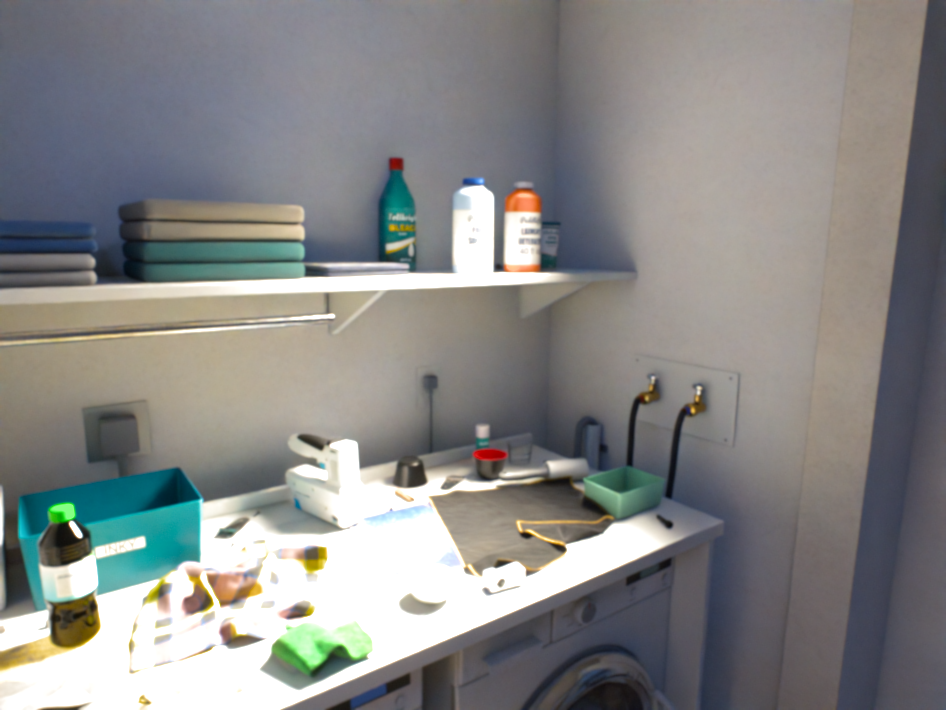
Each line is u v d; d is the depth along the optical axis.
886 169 1.133
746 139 1.393
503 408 1.921
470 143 1.705
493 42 1.698
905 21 1.086
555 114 1.861
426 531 1.263
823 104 1.255
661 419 1.655
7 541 1.231
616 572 1.143
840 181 1.198
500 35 1.708
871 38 1.131
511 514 1.345
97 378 1.278
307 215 1.476
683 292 1.567
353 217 1.544
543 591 1.056
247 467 1.487
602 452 1.851
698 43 1.464
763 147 1.364
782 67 1.313
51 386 1.234
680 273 1.568
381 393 1.666
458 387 1.809
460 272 1.434
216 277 1.117
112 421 1.267
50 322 1.217
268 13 1.358
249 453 1.484
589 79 1.745
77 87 1.184
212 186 1.347
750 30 1.360
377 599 1.019
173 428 1.377
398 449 1.724
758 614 1.489
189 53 1.283
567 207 1.865
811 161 1.285
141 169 1.266
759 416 1.435
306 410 1.550
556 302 1.946
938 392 1.275
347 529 1.274
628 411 1.753
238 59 1.338
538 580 1.090
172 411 1.371
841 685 1.304
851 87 1.166
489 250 1.453
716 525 1.316
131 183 1.259
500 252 1.822
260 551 1.110
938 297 1.258
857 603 1.285
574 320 1.890
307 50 1.418
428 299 1.705
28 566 0.962
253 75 1.360
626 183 1.677
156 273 1.058
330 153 1.485
